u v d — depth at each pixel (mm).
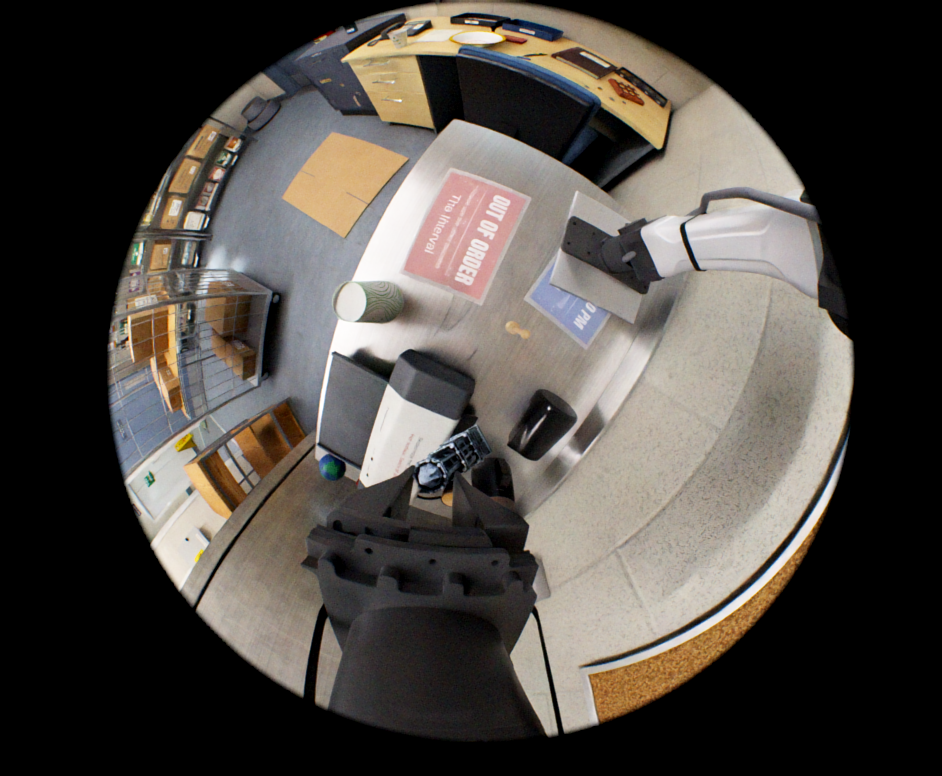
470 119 427
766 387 100
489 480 366
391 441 321
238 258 910
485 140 241
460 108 712
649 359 314
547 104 244
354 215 953
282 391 1297
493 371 375
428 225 294
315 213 913
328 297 1113
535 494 438
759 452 87
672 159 298
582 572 224
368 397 347
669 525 158
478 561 50
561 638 146
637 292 325
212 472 475
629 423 316
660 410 264
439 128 767
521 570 52
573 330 355
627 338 363
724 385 166
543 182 272
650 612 90
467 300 337
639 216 476
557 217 294
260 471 996
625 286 322
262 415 998
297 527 320
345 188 882
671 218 136
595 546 240
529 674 103
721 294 190
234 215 744
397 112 585
